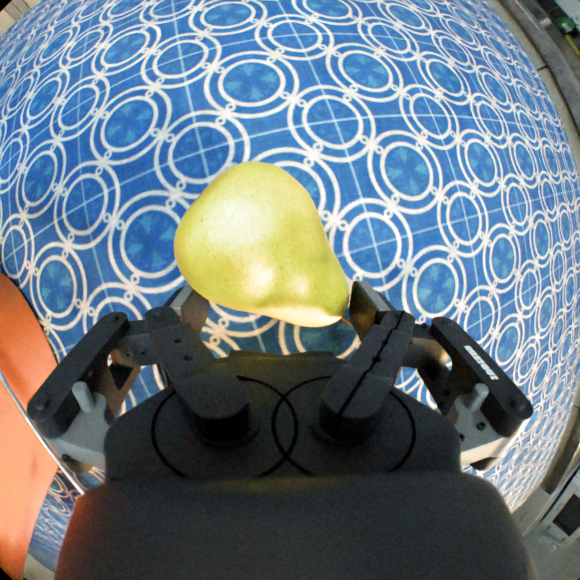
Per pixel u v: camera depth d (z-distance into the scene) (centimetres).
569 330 23.3
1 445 5.0
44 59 8.9
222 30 12.6
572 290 22.3
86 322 14.0
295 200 9.6
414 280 17.3
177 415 5.1
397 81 15.2
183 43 12.3
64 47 9.4
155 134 13.3
